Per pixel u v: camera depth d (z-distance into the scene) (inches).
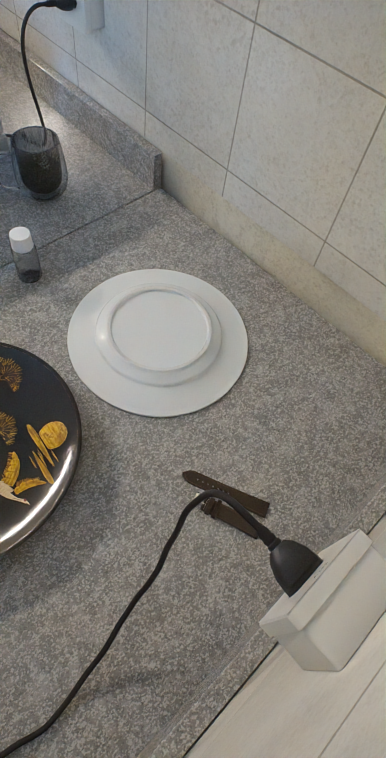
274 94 23.80
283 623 11.15
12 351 24.83
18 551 20.91
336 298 28.59
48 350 26.56
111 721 18.06
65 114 37.94
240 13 22.75
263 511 22.77
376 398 27.01
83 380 25.54
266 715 12.05
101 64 32.50
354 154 22.39
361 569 11.38
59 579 20.48
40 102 39.20
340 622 10.72
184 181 33.16
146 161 33.39
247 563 21.58
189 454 24.11
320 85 21.76
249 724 12.62
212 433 24.85
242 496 23.10
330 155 23.35
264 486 23.60
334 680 10.16
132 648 19.39
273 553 12.54
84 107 35.41
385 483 21.38
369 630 10.69
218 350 26.85
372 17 18.66
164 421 24.95
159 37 27.33
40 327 27.33
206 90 26.90
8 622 19.45
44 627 19.48
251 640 17.53
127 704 18.39
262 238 30.49
